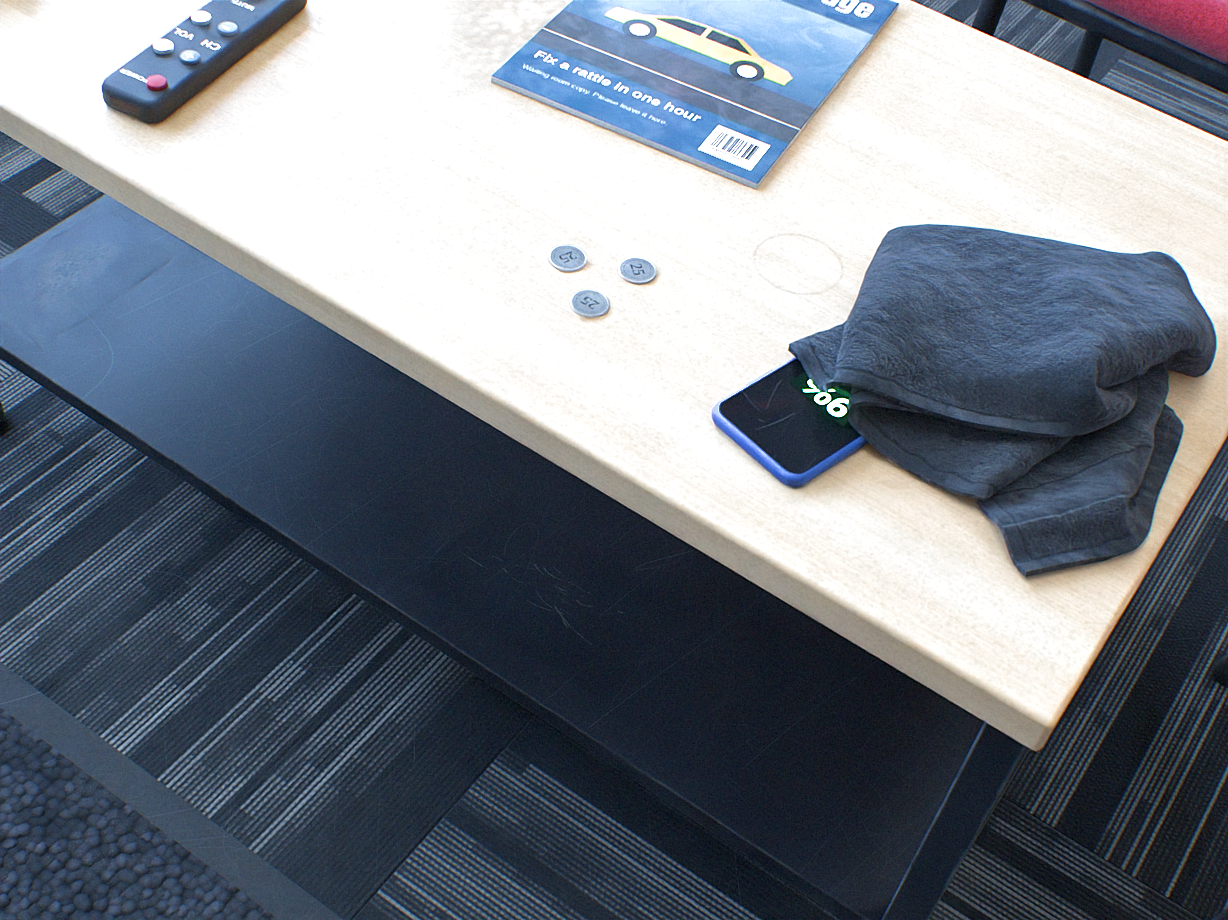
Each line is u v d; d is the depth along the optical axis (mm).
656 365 936
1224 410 963
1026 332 920
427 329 935
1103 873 1251
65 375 1286
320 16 1138
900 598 838
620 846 1221
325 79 1089
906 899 998
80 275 1366
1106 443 908
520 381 915
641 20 1170
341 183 1016
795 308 983
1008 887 1234
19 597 1314
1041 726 798
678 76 1127
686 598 1203
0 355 1309
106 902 1142
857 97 1143
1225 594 1459
